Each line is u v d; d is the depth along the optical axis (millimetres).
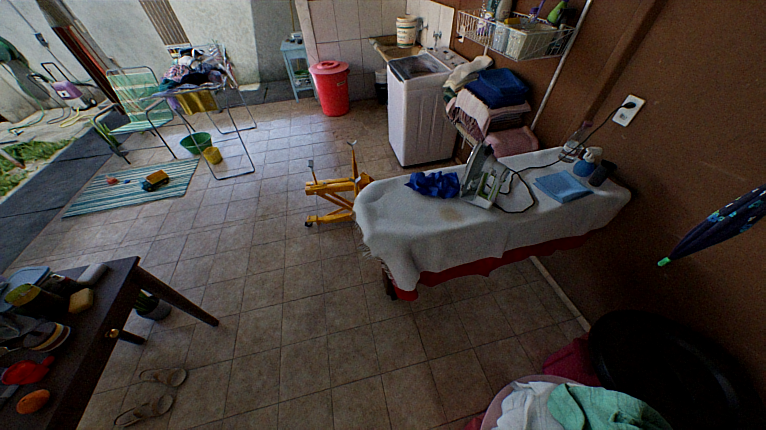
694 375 891
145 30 3941
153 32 3978
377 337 1565
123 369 1500
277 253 2040
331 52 3488
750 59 754
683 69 899
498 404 762
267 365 1483
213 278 1905
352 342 1551
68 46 2914
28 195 2713
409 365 1454
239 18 4095
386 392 1368
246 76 4711
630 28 1003
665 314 1106
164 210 2454
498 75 1682
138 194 2630
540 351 1472
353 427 1273
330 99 3480
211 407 1355
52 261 2081
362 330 1597
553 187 1135
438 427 1259
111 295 991
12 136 3715
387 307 1693
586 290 1479
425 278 1252
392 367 1449
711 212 902
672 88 938
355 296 1757
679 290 1039
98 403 1388
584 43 1214
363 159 2910
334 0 3091
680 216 989
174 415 1337
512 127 1669
